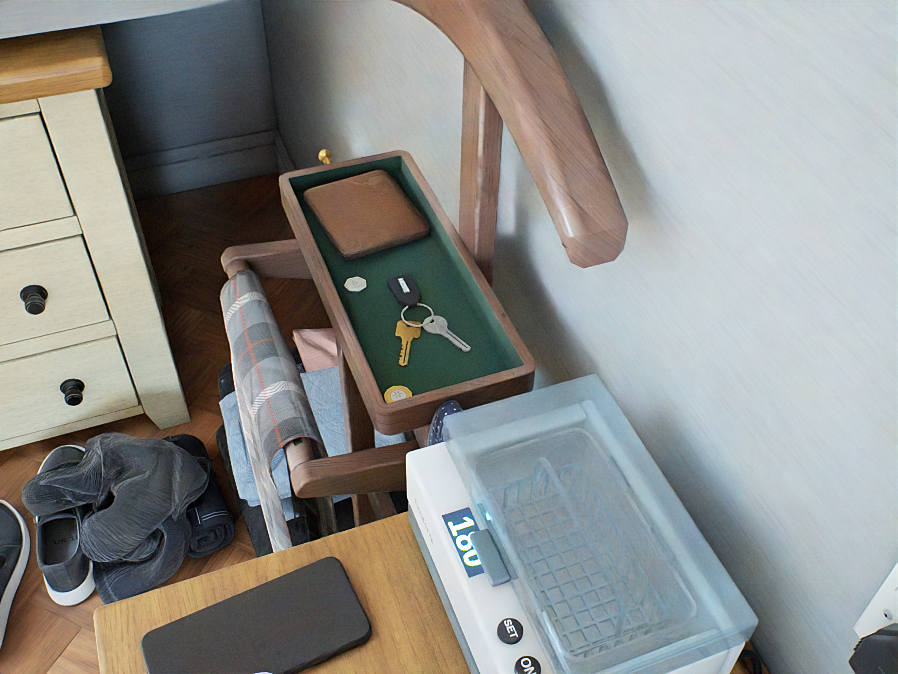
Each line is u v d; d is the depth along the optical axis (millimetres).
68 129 1302
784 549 601
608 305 759
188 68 2101
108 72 1244
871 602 513
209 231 2190
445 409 748
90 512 1539
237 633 653
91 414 1681
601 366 802
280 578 684
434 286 874
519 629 566
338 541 717
